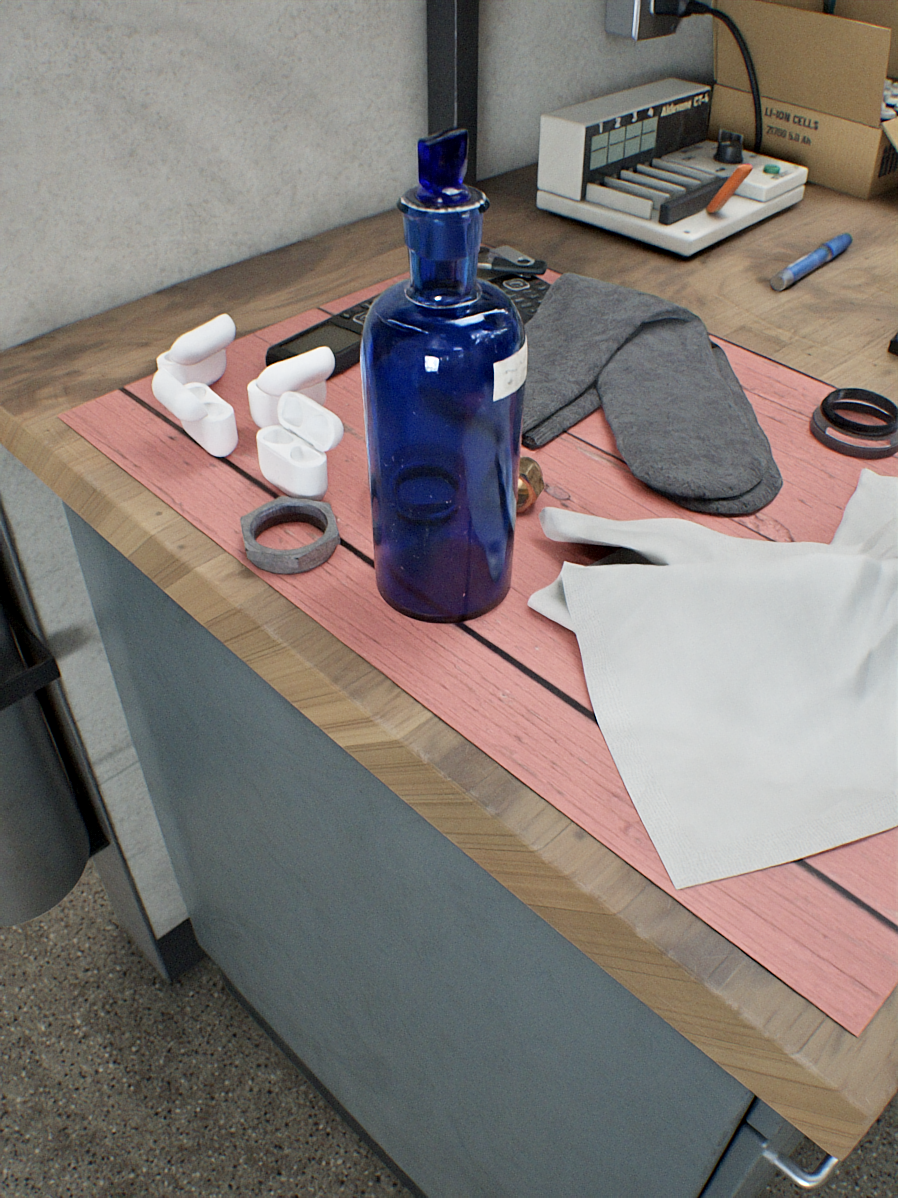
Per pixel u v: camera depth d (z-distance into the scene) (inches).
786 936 15.16
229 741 30.60
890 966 14.72
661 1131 21.62
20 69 25.93
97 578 33.07
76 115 27.79
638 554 21.79
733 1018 14.48
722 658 18.18
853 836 16.39
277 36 31.01
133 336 30.09
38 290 29.75
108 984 52.17
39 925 54.72
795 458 24.94
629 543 20.56
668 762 17.71
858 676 17.71
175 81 29.41
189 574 22.14
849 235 35.17
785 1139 25.94
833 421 25.08
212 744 32.02
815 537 22.55
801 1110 14.27
